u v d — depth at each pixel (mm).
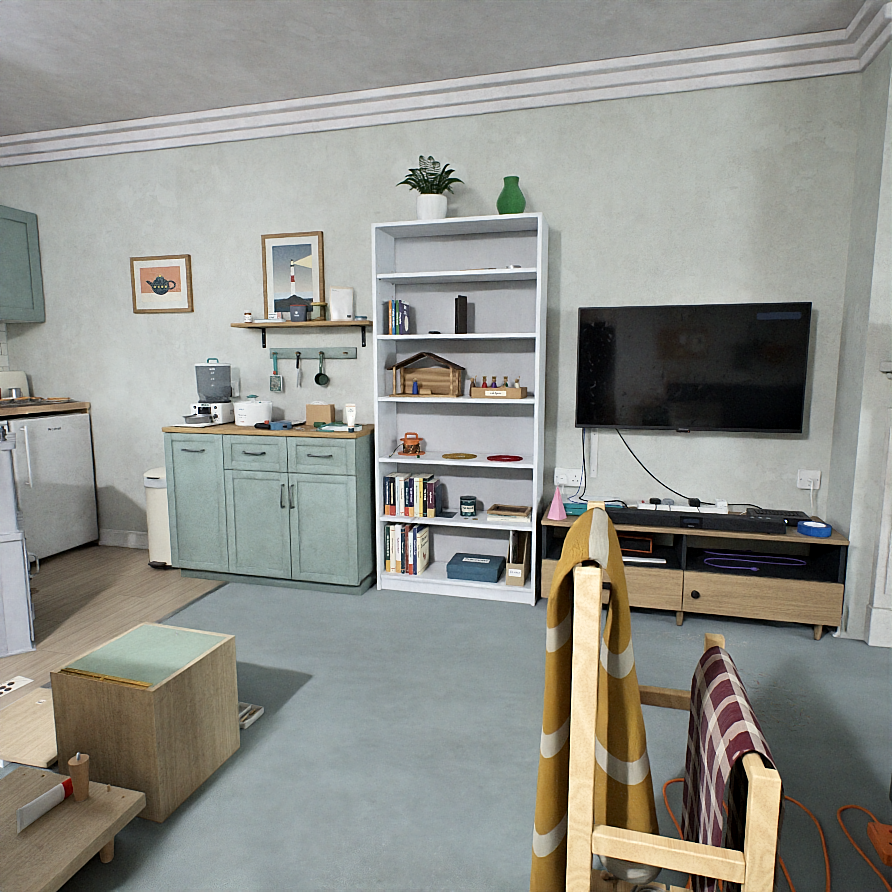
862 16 2338
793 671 2324
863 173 2535
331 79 2943
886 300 2408
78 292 3780
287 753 1845
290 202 3335
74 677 1592
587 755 814
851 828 1544
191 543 3253
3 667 2368
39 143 3651
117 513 3917
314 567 3074
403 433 3308
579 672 803
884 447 2463
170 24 2461
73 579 3325
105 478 3907
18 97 3136
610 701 881
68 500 3707
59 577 3356
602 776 922
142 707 1535
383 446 3135
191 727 1660
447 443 3250
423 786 1700
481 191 3059
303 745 1883
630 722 865
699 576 2618
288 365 3464
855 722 1996
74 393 3886
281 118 3230
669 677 2282
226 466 3127
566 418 3090
